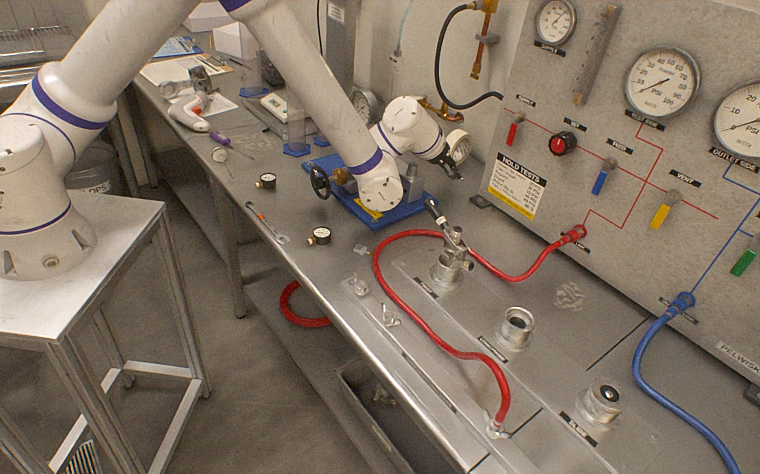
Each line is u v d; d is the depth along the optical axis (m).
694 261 0.939
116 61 0.944
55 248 0.976
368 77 1.853
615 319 1.043
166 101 1.652
